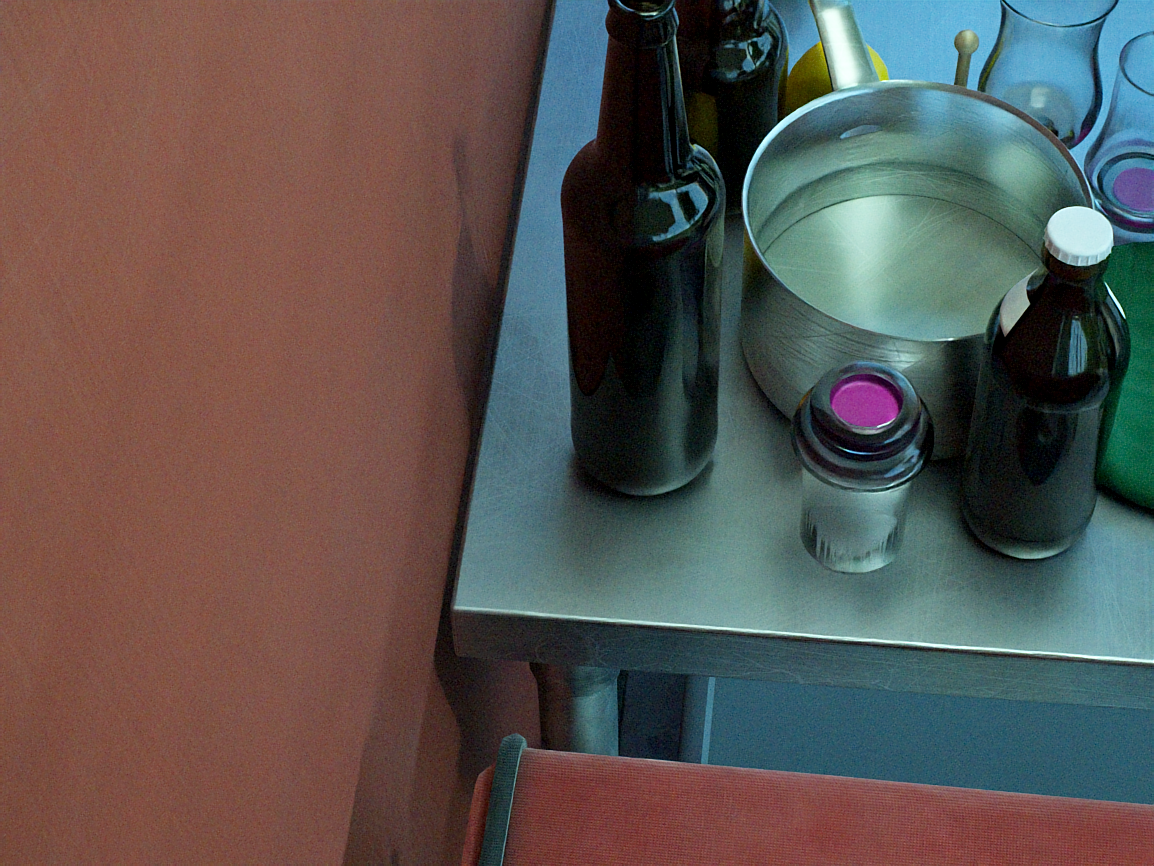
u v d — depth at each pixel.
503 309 1.213
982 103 1.162
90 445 0.534
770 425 1.164
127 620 0.592
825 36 1.187
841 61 1.182
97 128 0.533
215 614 0.700
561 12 1.343
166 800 0.624
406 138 0.927
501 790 0.915
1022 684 1.100
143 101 0.563
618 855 0.905
